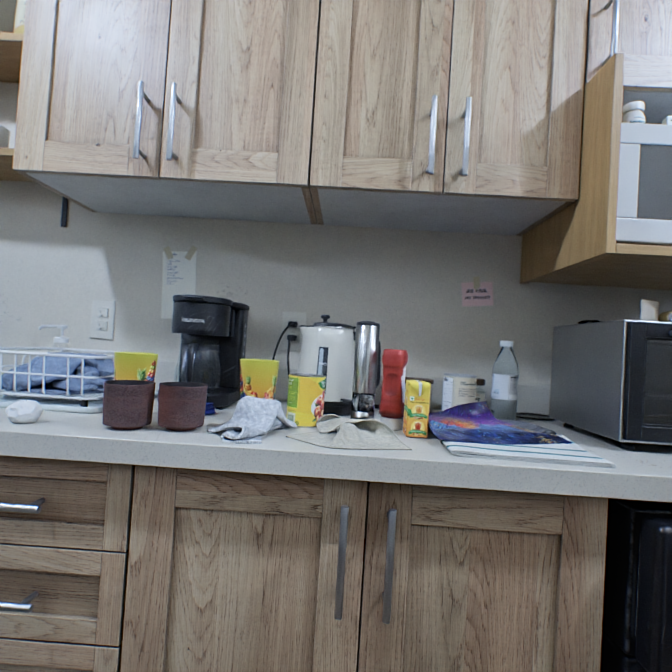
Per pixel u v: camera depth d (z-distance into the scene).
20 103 1.016
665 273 1.028
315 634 0.713
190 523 0.730
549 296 1.296
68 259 1.332
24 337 1.329
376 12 1.010
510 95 0.998
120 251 1.329
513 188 0.984
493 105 0.998
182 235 1.326
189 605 0.727
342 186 0.994
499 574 0.717
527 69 0.998
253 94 1.012
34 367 0.981
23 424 0.750
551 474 0.674
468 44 0.995
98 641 0.721
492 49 1.001
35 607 0.733
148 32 1.013
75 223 1.334
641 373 0.833
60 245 1.333
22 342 1.329
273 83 1.011
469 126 0.947
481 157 0.996
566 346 1.068
